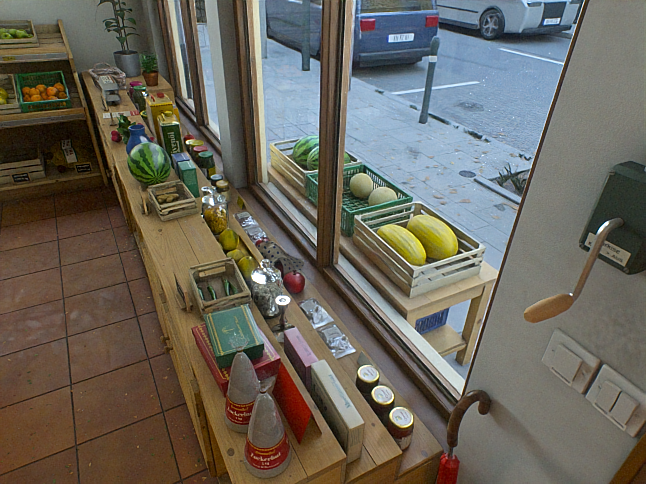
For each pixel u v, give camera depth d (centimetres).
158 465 175.1
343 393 110.4
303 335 145.6
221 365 111.4
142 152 196.7
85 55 368.9
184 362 146.4
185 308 138.0
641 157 62.7
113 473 172.3
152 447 181.1
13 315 241.6
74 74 348.5
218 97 240.0
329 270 188.1
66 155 357.1
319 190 174.0
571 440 85.8
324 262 188.6
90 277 269.7
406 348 151.3
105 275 271.6
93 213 331.6
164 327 196.3
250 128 235.9
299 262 197.8
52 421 190.0
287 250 205.9
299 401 102.0
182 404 198.2
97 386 204.9
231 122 235.7
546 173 76.2
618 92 63.3
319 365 117.4
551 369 84.4
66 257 285.7
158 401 198.9
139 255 289.4
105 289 260.9
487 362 101.2
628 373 72.3
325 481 101.2
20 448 180.0
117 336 230.5
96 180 363.5
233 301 134.5
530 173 87.2
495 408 102.7
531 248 82.7
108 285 263.9
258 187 249.9
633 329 69.7
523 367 91.9
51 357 218.4
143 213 184.8
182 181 218.3
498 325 95.2
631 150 63.6
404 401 138.1
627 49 61.0
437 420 134.2
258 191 246.0
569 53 75.0
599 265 71.9
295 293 177.0
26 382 206.1
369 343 159.2
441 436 129.9
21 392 201.6
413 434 129.0
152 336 231.0
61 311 244.9
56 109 330.8
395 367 150.5
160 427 188.5
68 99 321.5
